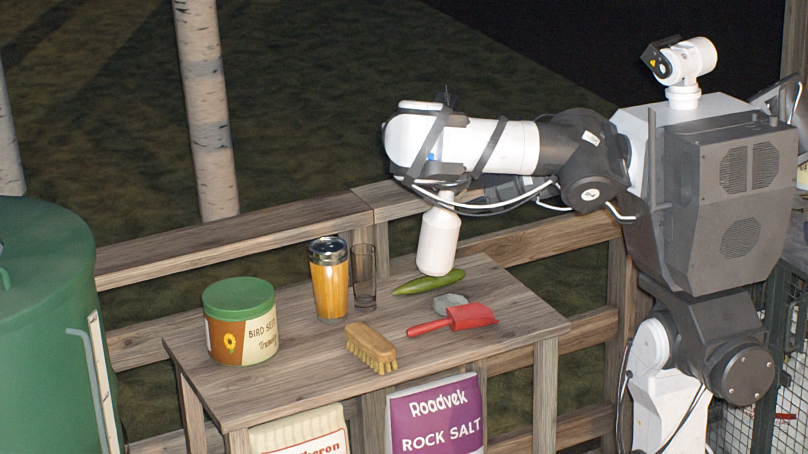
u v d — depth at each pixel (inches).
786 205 90.25
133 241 117.42
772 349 126.51
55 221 96.77
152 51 289.53
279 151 236.49
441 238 109.07
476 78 266.60
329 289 114.73
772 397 128.55
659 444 99.83
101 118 254.47
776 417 138.94
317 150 236.28
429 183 90.50
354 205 122.47
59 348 89.46
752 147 87.23
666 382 101.71
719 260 90.74
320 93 261.91
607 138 91.87
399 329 115.35
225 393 107.20
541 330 114.41
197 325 120.32
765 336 94.36
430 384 122.62
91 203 219.75
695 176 86.94
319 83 267.04
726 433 145.27
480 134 87.56
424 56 279.59
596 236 137.36
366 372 109.38
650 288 98.42
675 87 92.87
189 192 222.22
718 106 93.48
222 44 291.78
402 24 299.80
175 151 238.28
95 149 240.63
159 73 276.32
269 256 200.52
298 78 270.14
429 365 110.24
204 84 197.83
